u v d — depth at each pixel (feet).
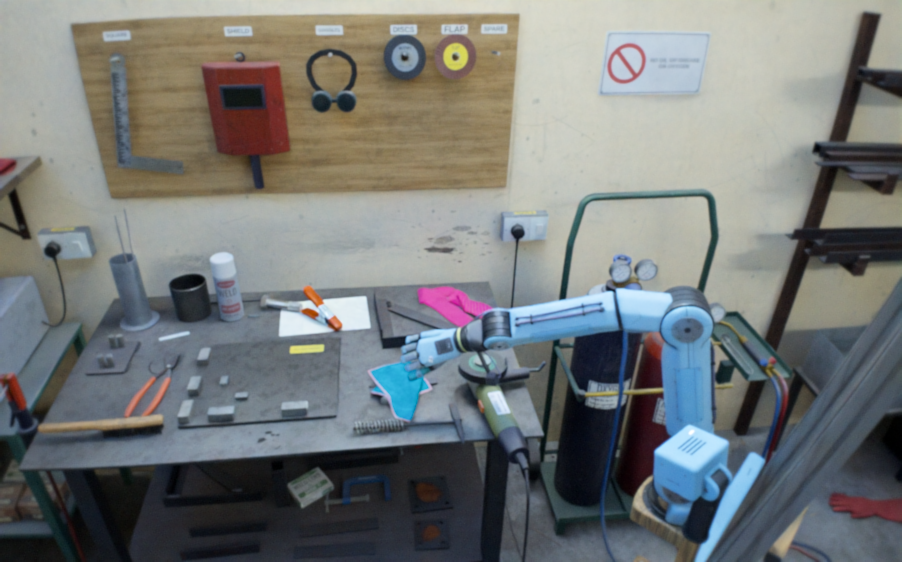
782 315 7.691
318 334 5.947
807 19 5.954
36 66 5.450
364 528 6.177
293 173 6.164
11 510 5.969
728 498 4.586
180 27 5.378
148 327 6.000
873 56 6.209
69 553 6.141
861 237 6.638
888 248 6.544
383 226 6.643
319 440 4.771
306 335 5.932
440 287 6.670
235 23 5.412
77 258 6.468
